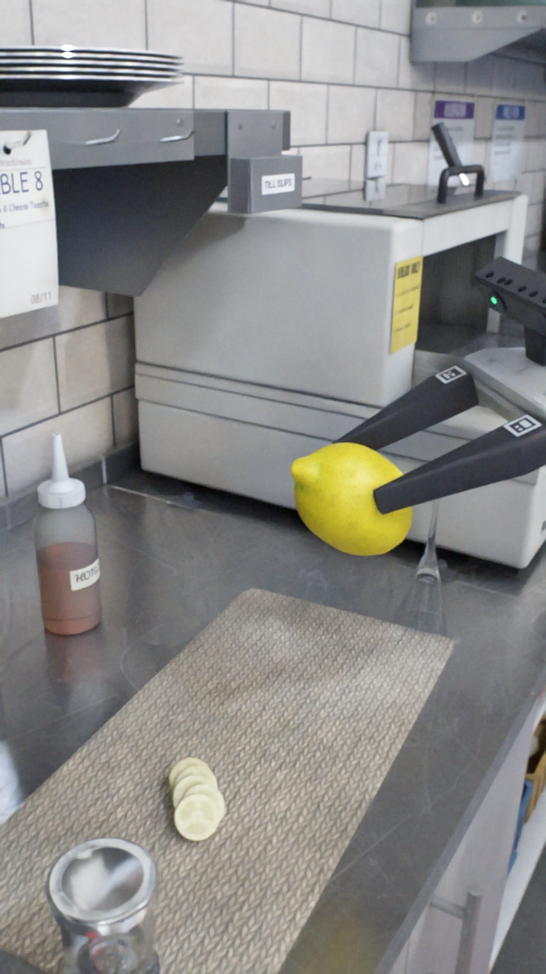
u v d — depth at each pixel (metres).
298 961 0.534
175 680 0.793
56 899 0.465
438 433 0.974
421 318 1.091
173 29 1.151
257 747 0.712
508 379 0.613
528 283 0.588
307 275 0.989
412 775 0.690
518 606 0.929
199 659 0.824
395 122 1.794
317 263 0.978
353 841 0.626
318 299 0.992
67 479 0.826
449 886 0.769
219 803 0.630
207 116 0.771
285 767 0.690
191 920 0.556
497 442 0.563
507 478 0.569
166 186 0.929
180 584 0.961
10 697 0.772
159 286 1.100
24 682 0.792
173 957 0.530
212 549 1.038
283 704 0.764
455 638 0.871
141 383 1.168
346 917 0.565
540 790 1.696
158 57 0.729
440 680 0.807
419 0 1.751
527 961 1.537
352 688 0.787
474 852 0.838
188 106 1.214
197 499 1.168
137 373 1.168
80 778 0.674
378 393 0.993
